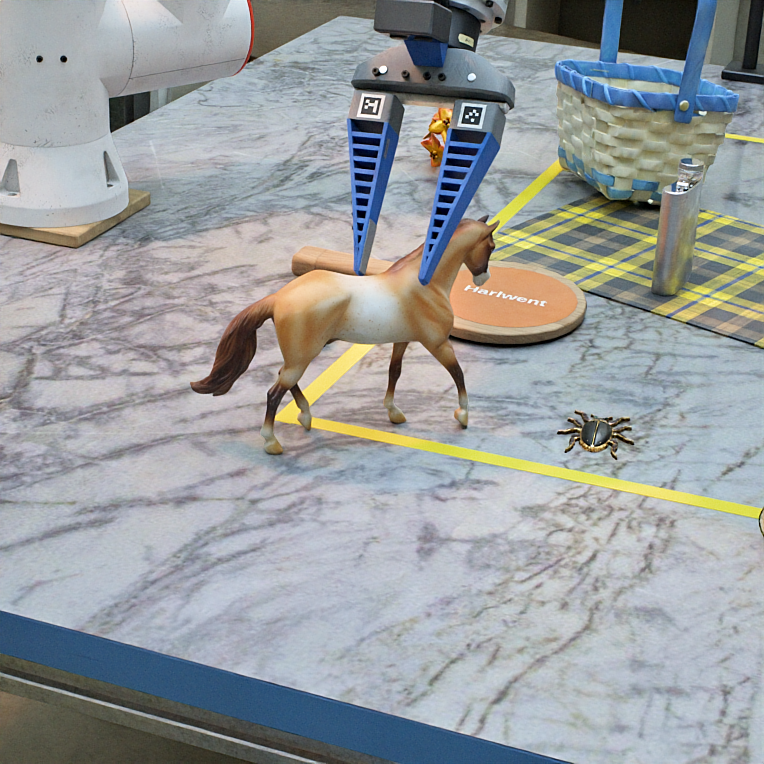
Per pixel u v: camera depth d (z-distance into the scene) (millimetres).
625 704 989
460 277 1538
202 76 1704
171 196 1752
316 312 1207
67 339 1421
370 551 1133
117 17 1603
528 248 1652
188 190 1771
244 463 1237
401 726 972
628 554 1143
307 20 3667
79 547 1122
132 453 1244
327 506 1185
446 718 970
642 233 1703
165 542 1132
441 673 1010
